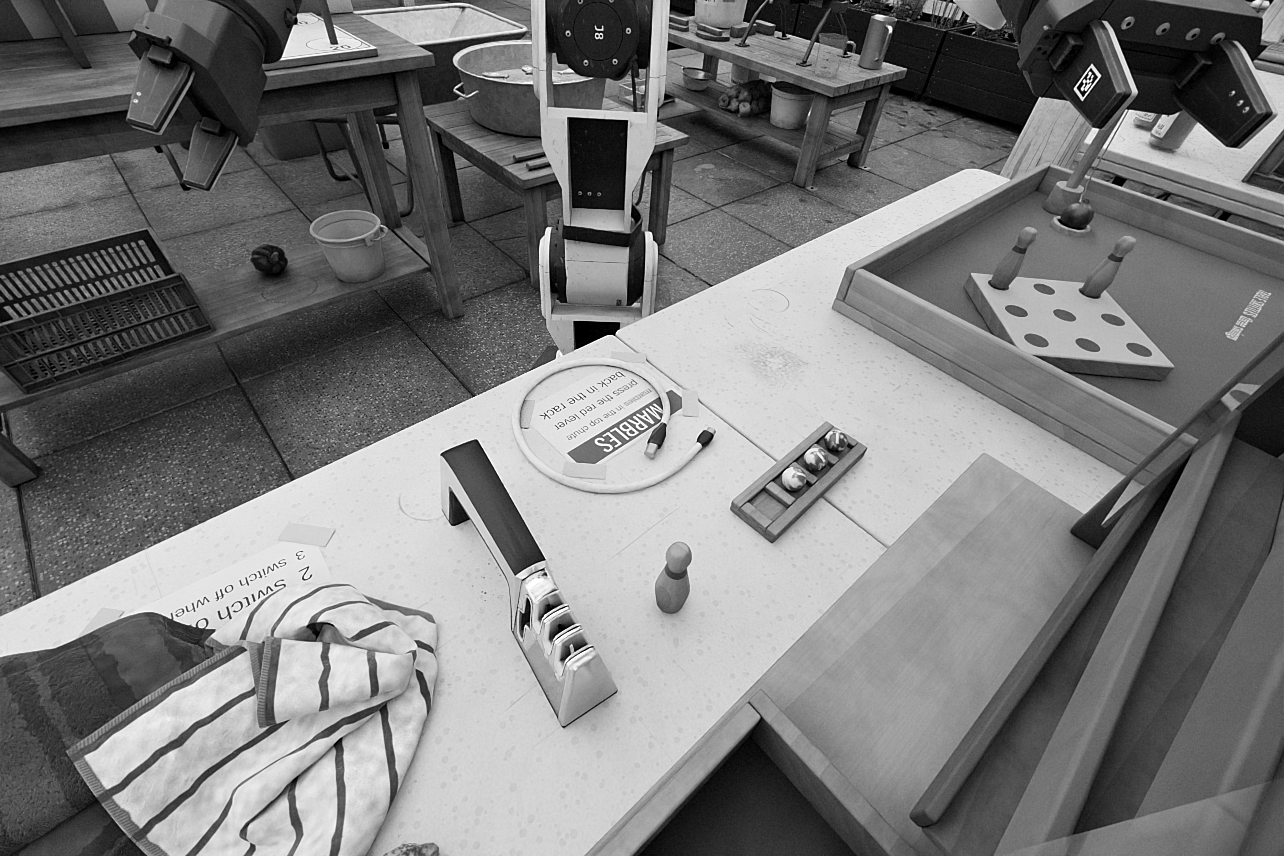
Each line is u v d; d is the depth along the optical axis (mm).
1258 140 1329
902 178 2951
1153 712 197
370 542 456
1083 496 534
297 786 326
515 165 1761
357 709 345
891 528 495
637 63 757
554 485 507
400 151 2818
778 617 432
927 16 3986
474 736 363
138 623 356
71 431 1462
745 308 719
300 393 1605
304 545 450
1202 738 121
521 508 487
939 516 485
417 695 365
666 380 614
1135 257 840
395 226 1965
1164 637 222
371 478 500
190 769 322
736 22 3070
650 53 732
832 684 381
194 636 386
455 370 1711
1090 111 303
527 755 357
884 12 4134
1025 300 696
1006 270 693
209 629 395
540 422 559
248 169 2583
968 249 827
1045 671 305
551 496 498
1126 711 196
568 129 791
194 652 354
